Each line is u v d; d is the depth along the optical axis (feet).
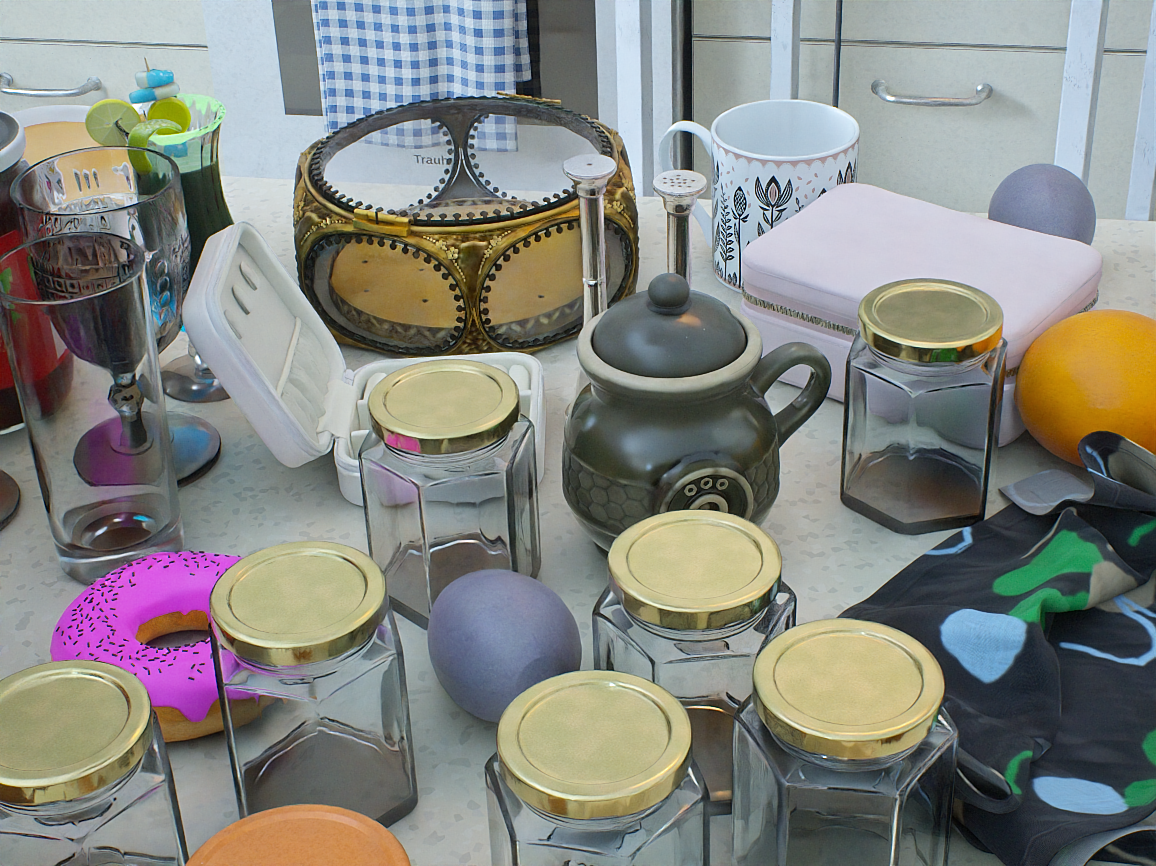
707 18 7.804
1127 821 2.288
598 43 7.683
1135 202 7.262
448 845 2.374
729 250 3.534
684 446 2.657
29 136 3.692
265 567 2.343
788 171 3.393
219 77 8.070
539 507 2.992
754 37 7.811
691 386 2.604
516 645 2.439
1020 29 7.594
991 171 7.932
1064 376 2.907
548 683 2.130
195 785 2.481
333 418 3.059
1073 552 2.681
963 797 2.268
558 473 3.071
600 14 7.617
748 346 2.680
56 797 2.034
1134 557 2.763
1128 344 2.890
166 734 2.508
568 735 2.065
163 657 2.518
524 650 2.438
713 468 2.643
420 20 7.520
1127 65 7.593
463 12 7.458
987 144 7.873
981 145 7.880
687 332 2.631
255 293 3.065
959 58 7.701
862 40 7.734
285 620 2.253
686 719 2.072
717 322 2.658
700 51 7.884
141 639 2.656
